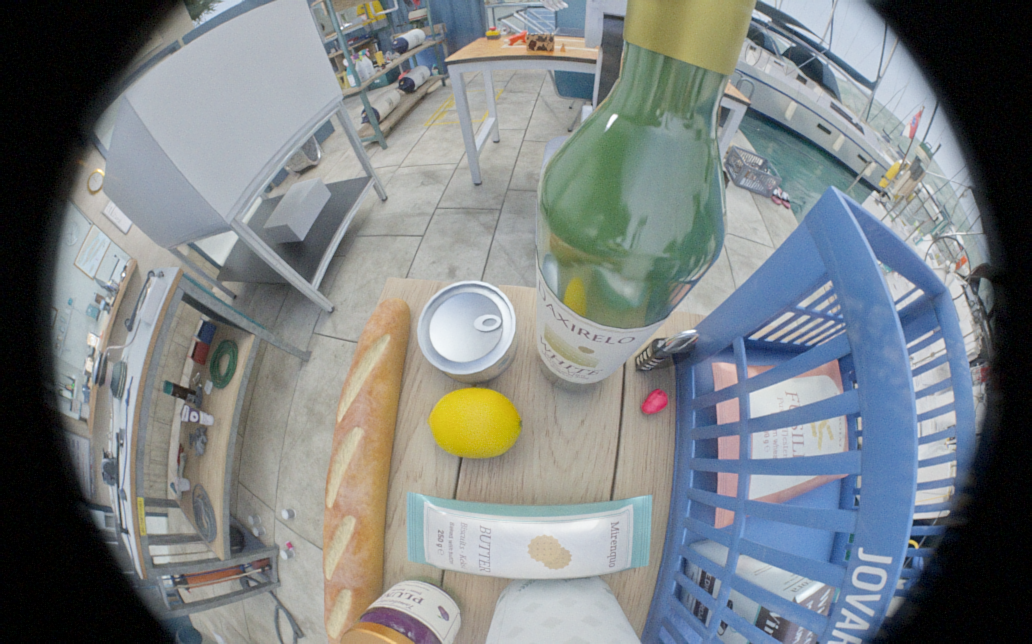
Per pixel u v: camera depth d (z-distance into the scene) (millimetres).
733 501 121
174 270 419
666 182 60
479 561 148
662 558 177
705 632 78
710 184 60
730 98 738
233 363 746
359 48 2484
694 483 202
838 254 68
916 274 61
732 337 162
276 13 296
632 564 157
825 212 73
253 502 846
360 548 162
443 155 1780
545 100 2137
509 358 255
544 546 152
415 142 1913
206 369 751
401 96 2138
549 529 159
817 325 175
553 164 82
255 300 1374
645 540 167
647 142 56
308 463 969
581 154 70
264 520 812
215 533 437
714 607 87
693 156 54
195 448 556
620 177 64
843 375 207
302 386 1125
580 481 220
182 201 410
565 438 237
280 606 558
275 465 950
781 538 155
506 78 2497
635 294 86
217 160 434
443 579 191
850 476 148
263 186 690
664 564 170
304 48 540
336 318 1272
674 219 65
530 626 102
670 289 82
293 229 1133
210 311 862
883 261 76
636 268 76
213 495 518
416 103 2337
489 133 1544
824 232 76
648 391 249
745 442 128
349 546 157
